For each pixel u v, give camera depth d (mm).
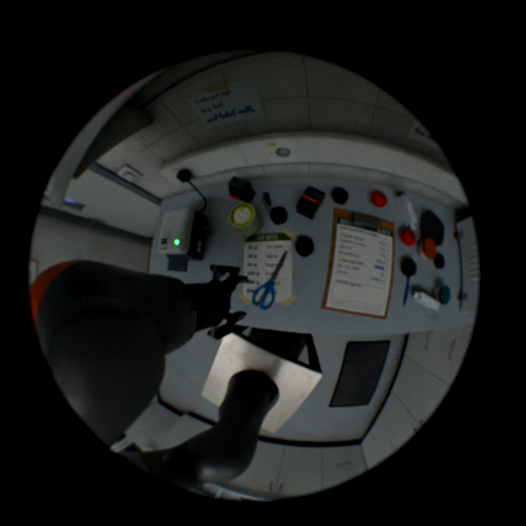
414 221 294
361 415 953
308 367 529
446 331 419
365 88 85
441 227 256
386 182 338
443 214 267
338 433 986
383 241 359
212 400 610
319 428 1068
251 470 677
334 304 395
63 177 60
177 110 185
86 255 893
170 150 318
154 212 897
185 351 1576
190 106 182
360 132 203
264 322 452
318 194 384
